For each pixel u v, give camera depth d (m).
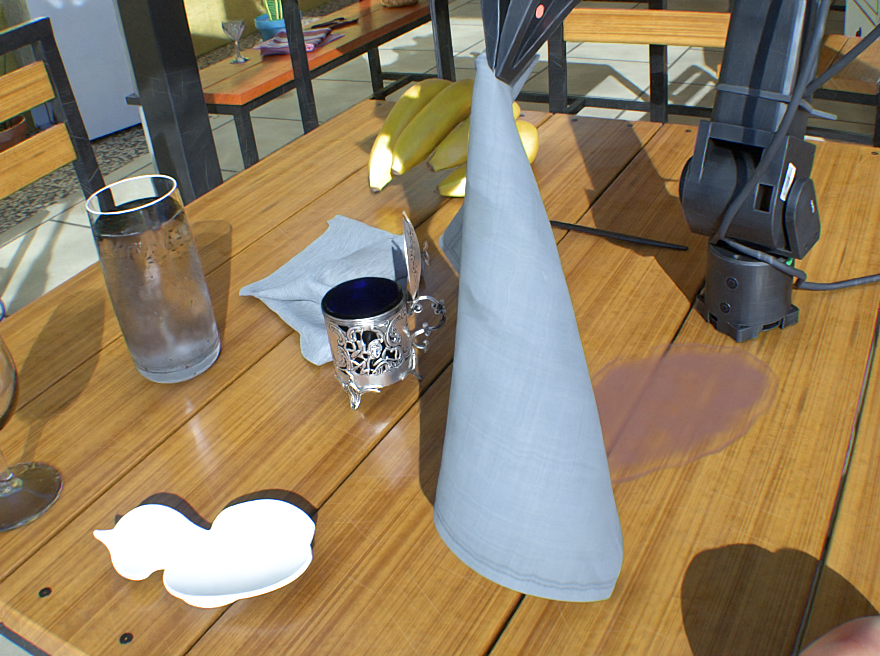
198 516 0.505
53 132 1.275
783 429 0.514
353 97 3.633
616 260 0.714
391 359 0.567
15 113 1.214
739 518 0.458
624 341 0.614
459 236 0.440
